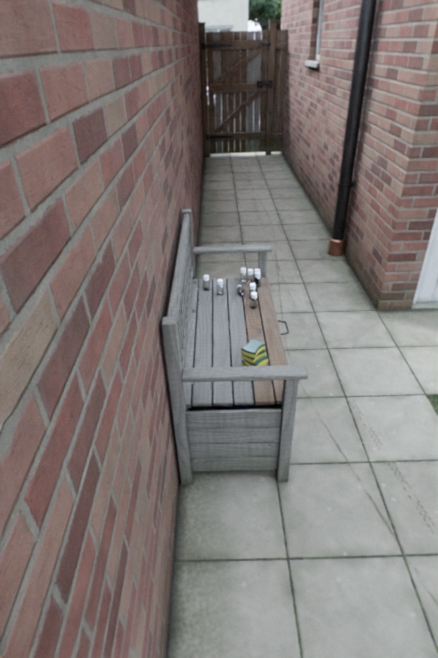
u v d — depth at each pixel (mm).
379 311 3107
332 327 2956
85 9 715
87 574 649
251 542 1712
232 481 1954
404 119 2558
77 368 634
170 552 1603
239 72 6672
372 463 2009
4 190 429
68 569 572
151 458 1251
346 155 3408
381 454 2050
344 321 3013
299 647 1406
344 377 2521
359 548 1676
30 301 483
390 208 2818
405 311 3096
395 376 2514
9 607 413
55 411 546
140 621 1023
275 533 1740
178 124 2467
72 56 644
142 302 1179
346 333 2891
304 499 1865
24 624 442
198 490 1920
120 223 939
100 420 745
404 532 1723
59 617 535
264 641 1424
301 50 5493
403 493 1871
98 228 765
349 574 1596
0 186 421
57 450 548
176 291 1654
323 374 2550
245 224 4641
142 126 1251
